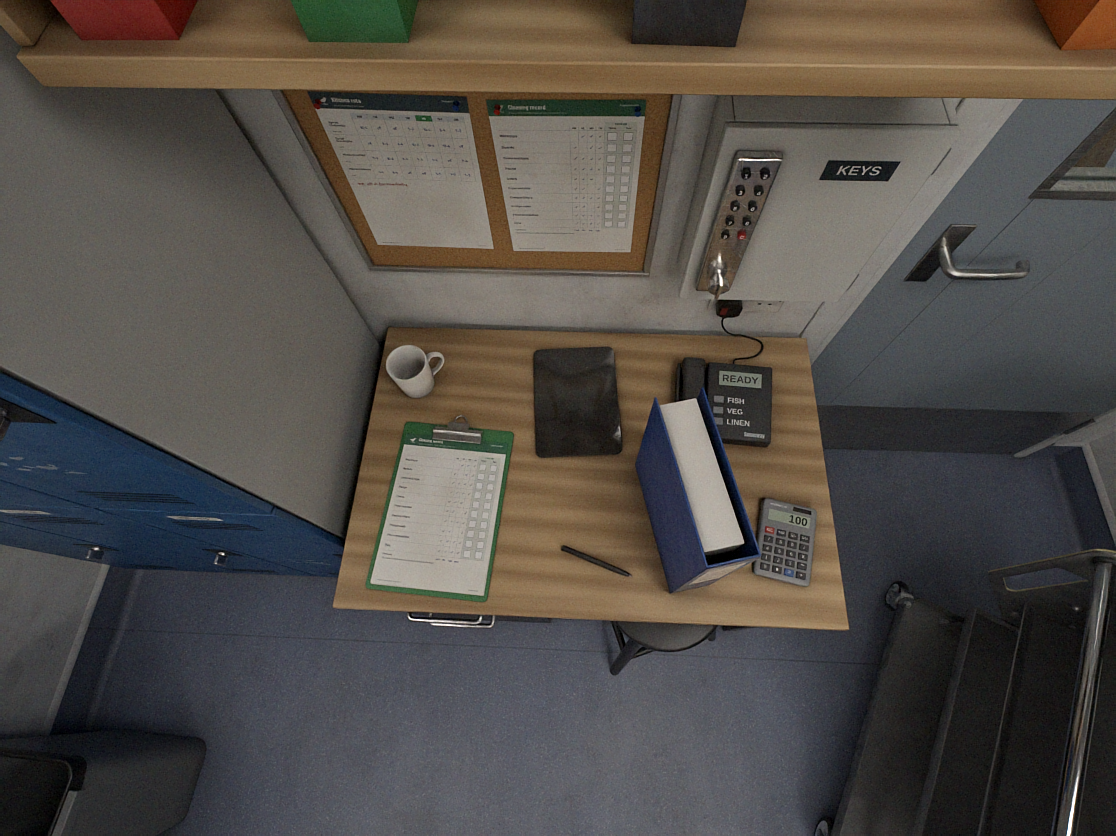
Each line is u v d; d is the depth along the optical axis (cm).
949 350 128.7
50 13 42.8
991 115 73.1
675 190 88.0
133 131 59.5
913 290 108.9
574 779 153.8
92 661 162.5
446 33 41.5
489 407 116.7
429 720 160.1
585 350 120.8
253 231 81.0
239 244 77.9
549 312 120.9
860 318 118.4
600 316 121.5
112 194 57.1
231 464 77.7
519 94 72.2
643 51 40.3
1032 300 110.2
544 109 74.0
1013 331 120.5
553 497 108.8
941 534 178.5
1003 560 175.0
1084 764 80.6
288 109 75.0
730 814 150.0
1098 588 90.7
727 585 101.6
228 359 76.3
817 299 97.5
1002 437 174.2
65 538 120.0
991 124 74.7
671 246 99.9
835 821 138.6
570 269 104.6
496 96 72.6
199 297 70.3
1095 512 171.3
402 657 166.9
